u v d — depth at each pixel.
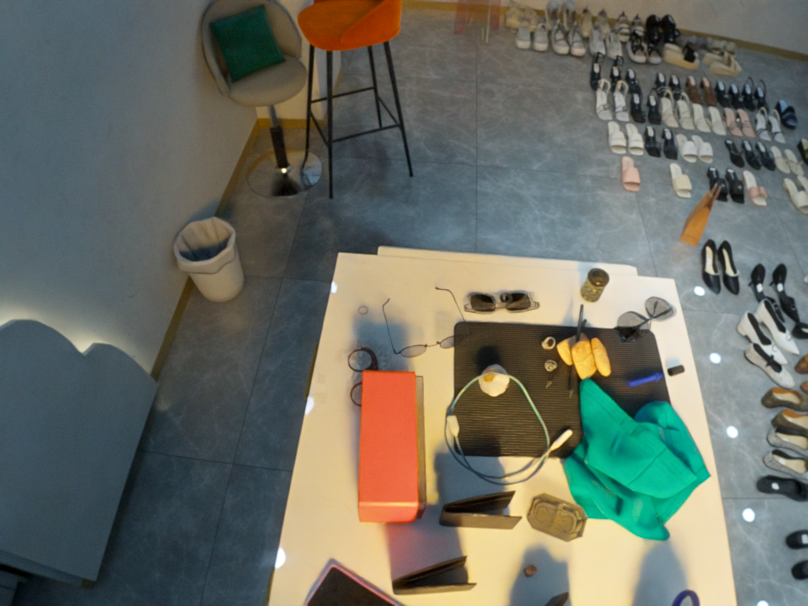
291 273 2.197
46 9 1.094
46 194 1.215
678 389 0.901
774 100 3.124
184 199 2.005
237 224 2.362
